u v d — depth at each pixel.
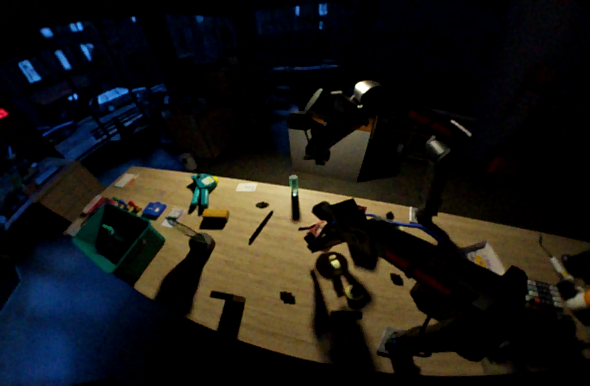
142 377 0.796
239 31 4.807
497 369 0.240
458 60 3.835
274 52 5.623
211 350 1.014
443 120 0.291
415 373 0.302
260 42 5.318
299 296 0.507
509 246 0.512
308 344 0.404
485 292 0.119
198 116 1.927
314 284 0.530
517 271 0.120
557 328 0.210
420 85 5.191
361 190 2.013
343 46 4.799
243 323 0.455
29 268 1.406
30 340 0.772
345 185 2.082
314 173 2.220
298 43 5.107
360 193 1.984
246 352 1.010
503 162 1.875
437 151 0.370
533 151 1.763
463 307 0.140
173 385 0.786
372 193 1.972
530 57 0.870
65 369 0.681
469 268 0.159
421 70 4.693
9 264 1.410
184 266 0.590
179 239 0.669
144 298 1.290
